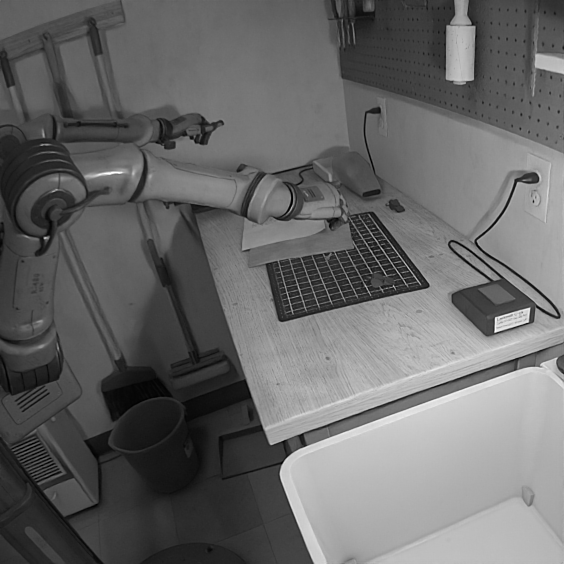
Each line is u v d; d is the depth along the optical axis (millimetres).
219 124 1111
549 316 930
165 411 1812
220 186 630
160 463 1673
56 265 525
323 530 868
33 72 989
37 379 616
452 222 1210
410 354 853
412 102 1142
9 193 402
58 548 897
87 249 1425
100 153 473
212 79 1286
